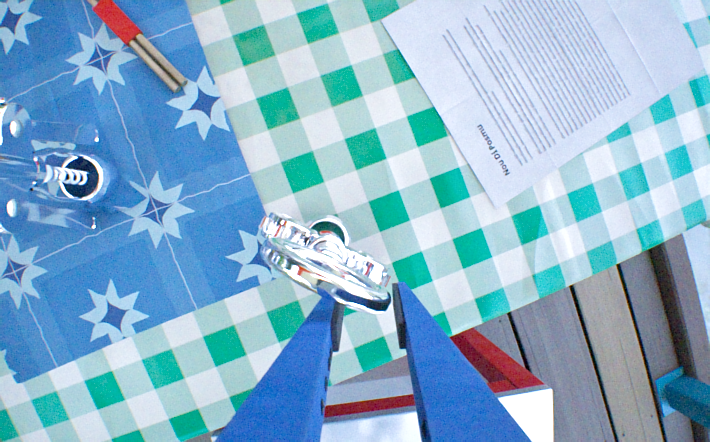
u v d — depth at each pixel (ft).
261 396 0.278
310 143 1.019
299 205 1.020
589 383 3.712
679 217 1.118
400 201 1.042
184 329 1.001
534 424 1.551
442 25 1.035
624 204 1.099
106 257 0.971
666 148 1.110
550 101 1.067
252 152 1.006
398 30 1.025
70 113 0.954
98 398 0.986
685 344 3.664
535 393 1.547
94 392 0.984
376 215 1.038
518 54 1.056
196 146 0.986
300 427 0.245
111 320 0.982
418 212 1.047
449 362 0.310
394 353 1.050
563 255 1.085
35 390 0.969
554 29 1.064
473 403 0.259
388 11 1.027
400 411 1.517
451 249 1.057
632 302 3.733
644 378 3.764
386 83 1.032
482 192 1.061
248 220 1.002
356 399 2.444
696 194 1.122
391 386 2.461
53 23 0.943
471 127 1.049
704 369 3.650
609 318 3.706
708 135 1.124
